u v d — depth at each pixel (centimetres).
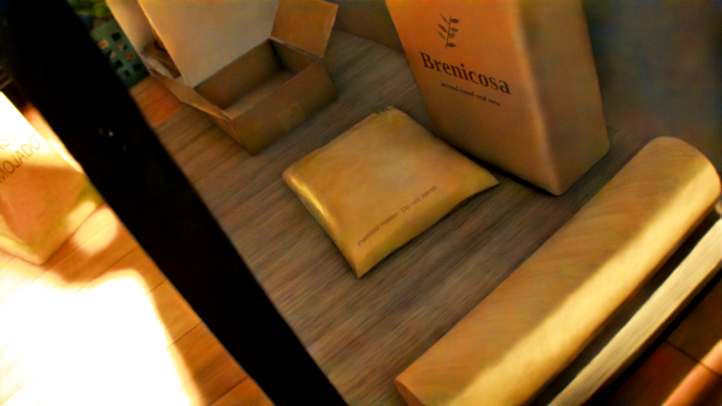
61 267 150.0
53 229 157.7
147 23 217.6
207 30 143.5
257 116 110.1
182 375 105.4
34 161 155.7
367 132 95.7
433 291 72.6
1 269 162.9
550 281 54.8
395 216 80.0
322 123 112.3
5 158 149.6
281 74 134.8
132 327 120.8
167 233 27.2
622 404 72.5
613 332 59.2
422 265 76.4
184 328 114.7
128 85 231.7
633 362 58.4
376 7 132.4
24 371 123.3
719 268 61.0
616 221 57.0
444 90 83.2
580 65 69.7
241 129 109.4
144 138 25.1
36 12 21.0
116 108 24.0
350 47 132.8
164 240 27.2
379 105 109.4
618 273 55.2
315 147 106.9
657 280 61.5
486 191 82.1
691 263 61.3
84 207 163.0
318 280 81.5
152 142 25.3
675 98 75.8
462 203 81.7
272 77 135.4
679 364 73.2
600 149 77.3
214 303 29.9
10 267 161.5
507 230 75.3
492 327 53.4
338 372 68.8
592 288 54.3
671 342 75.9
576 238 57.2
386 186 83.9
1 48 20.8
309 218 92.4
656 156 60.9
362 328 72.4
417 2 74.5
